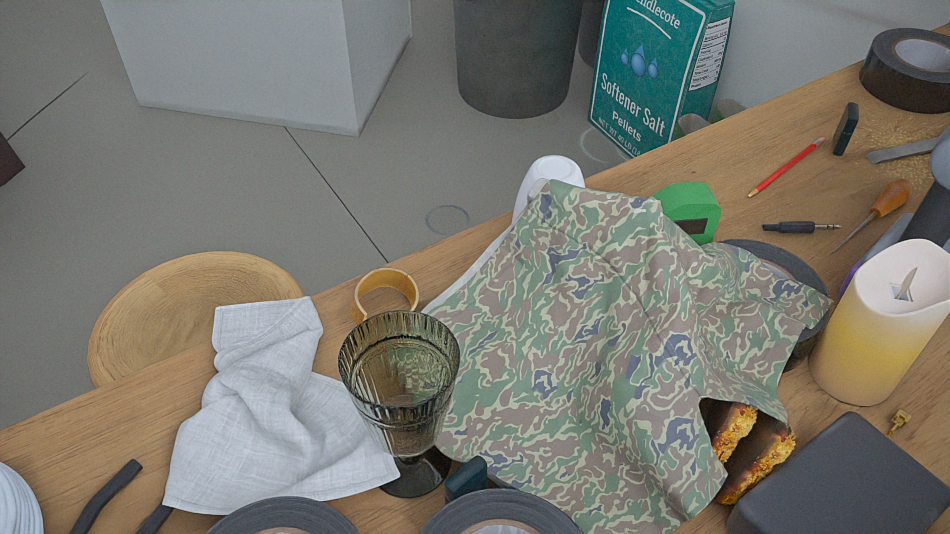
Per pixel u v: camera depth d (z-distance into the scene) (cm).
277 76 232.7
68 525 61.9
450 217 218.6
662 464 59.8
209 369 72.4
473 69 243.1
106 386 71.0
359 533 61.7
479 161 235.9
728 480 62.0
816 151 96.1
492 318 70.6
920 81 98.8
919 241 64.5
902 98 101.4
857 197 90.2
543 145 241.7
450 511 57.9
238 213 218.8
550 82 243.9
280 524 57.0
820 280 74.5
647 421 60.5
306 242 211.1
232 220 216.8
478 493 58.9
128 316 112.9
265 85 236.2
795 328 67.4
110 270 203.2
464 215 219.3
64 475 64.8
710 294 69.3
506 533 58.2
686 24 196.6
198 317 113.2
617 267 65.5
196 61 235.2
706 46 196.4
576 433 66.3
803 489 59.3
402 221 217.3
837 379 69.4
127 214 218.0
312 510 57.8
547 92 246.3
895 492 59.2
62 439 67.2
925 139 98.0
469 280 72.6
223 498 62.3
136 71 243.2
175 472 63.2
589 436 65.6
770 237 85.5
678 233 67.5
